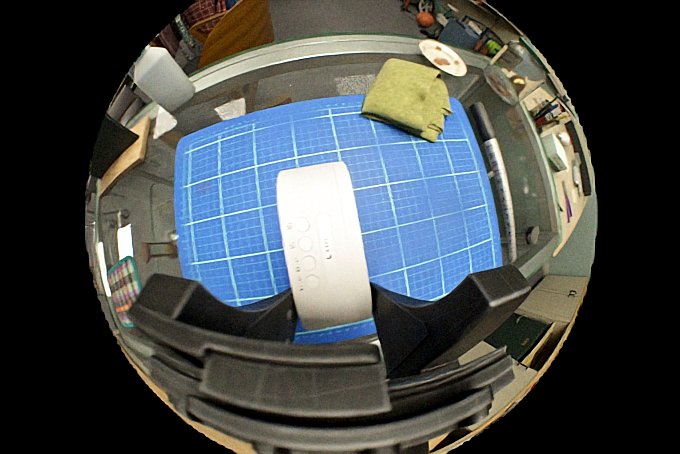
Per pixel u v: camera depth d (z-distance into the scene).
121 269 0.160
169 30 0.366
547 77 0.565
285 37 1.296
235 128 0.198
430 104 0.195
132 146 0.169
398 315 0.076
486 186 0.217
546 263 1.229
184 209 0.183
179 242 0.179
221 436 0.106
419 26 1.466
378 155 0.207
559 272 1.008
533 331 0.709
